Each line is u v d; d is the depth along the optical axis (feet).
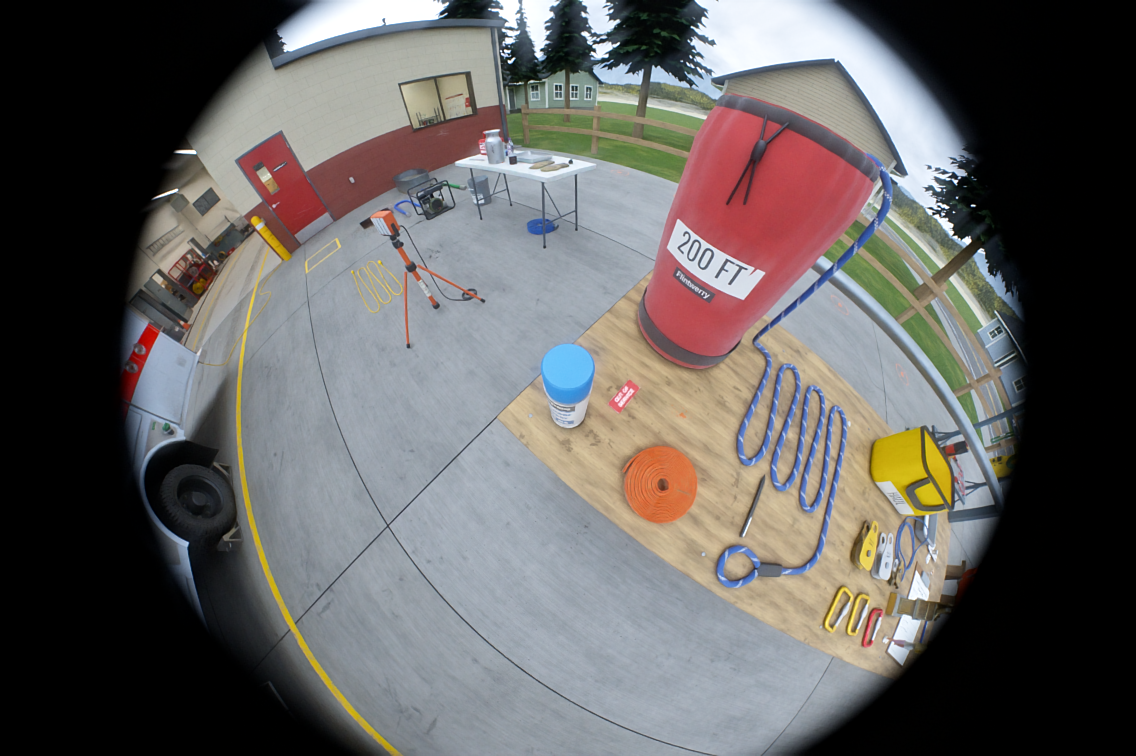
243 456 2.980
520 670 1.974
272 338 5.078
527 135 15.705
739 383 1.520
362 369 4.577
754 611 0.760
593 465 1.251
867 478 1.066
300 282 6.669
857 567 0.720
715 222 0.746
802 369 1.596
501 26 6.676
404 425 3.994
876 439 1.224
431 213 8.312
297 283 6.659
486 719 1.318
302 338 5.057
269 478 2.927
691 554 0.989
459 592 2.620
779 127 0.364
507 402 4.331
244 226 14.423
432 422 4.065
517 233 7.293
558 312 5.456
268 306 6.036
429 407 4.211
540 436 1.327
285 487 2.938
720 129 0.527
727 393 1.479
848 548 0.828
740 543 0.992
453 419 4.119
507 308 5.504
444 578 2.712
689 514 1.103
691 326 1.220
